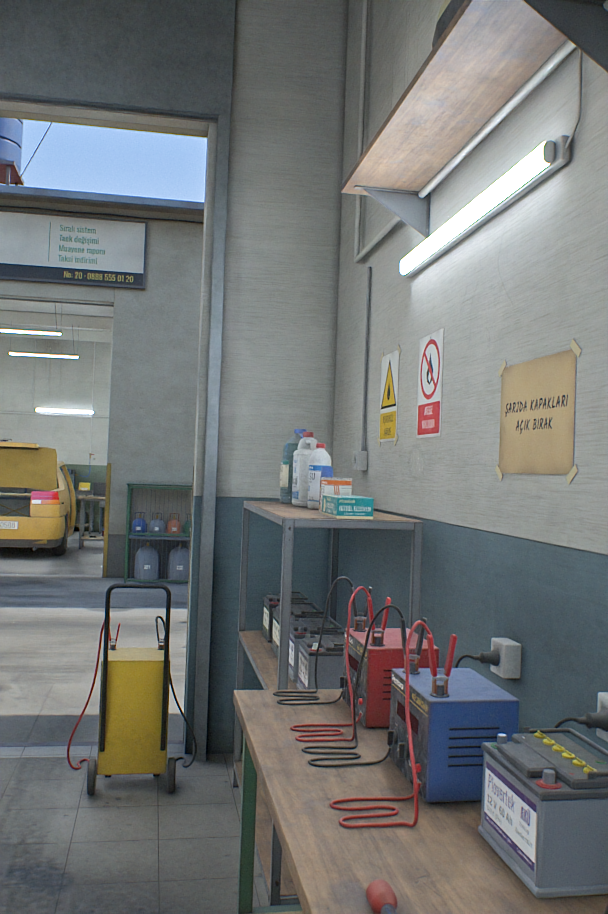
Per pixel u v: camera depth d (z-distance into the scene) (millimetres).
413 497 2947
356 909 1232
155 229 10714
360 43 4057
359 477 3735
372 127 3752
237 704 2319
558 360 1910
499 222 2284
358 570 3685
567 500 1847
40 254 10407
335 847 1435
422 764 1657
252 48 4292
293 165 4322
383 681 2111
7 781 3736
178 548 10339
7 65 3977
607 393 1700
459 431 2525
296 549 4299
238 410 4255
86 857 3043
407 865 1378
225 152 4156
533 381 2034
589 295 1787
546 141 1905
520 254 2141
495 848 1436
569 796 1289
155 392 10688
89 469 17523
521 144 2160
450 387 2618
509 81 2049
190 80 4130
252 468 4264
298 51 4334
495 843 1442
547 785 1304
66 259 10462
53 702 4995
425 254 2759
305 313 4323
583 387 1797
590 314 1779
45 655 6203
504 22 1782
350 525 2634
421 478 2867
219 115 4153
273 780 1736
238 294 4263
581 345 1813
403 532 3047
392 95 3435
